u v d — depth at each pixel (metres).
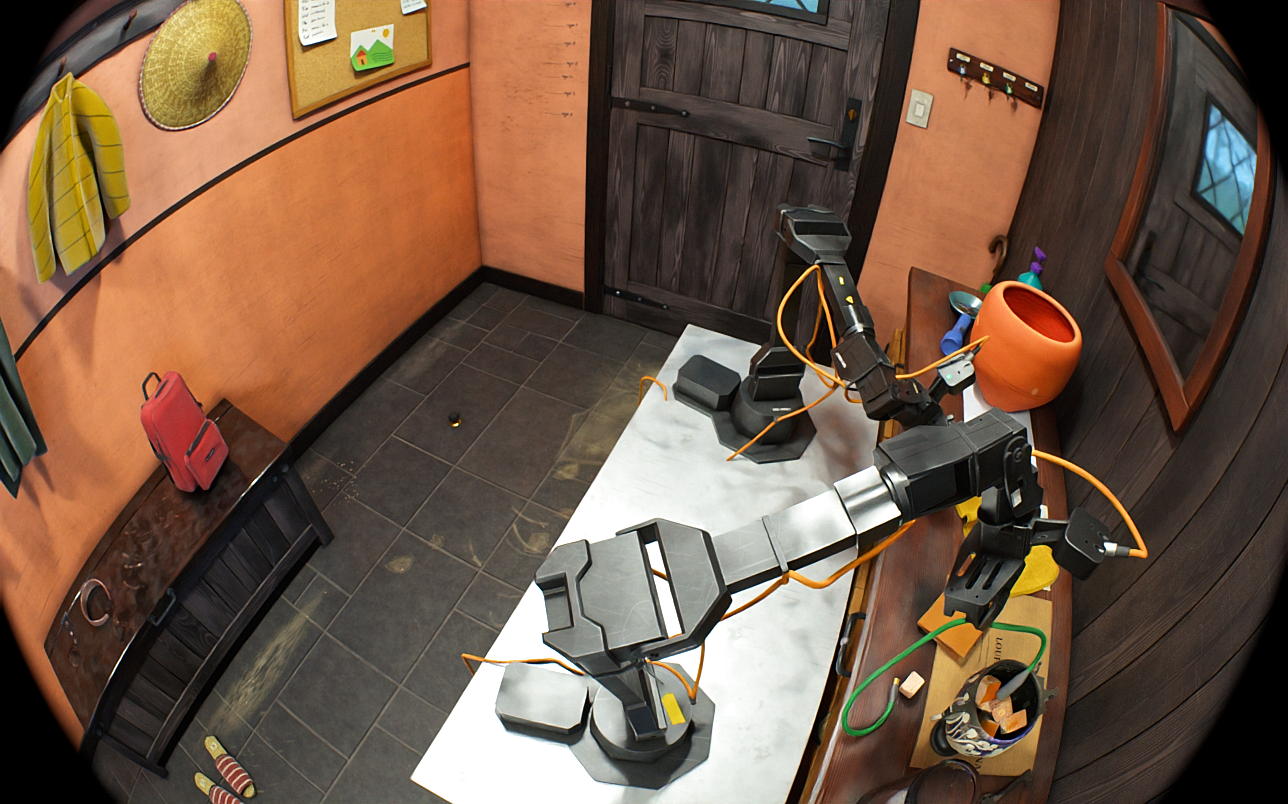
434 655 1.390
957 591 0.379
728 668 0.762
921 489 0.370
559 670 0.748
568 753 0.650
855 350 0.736
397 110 1.792
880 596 0.679
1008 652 0.588
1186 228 0.487
